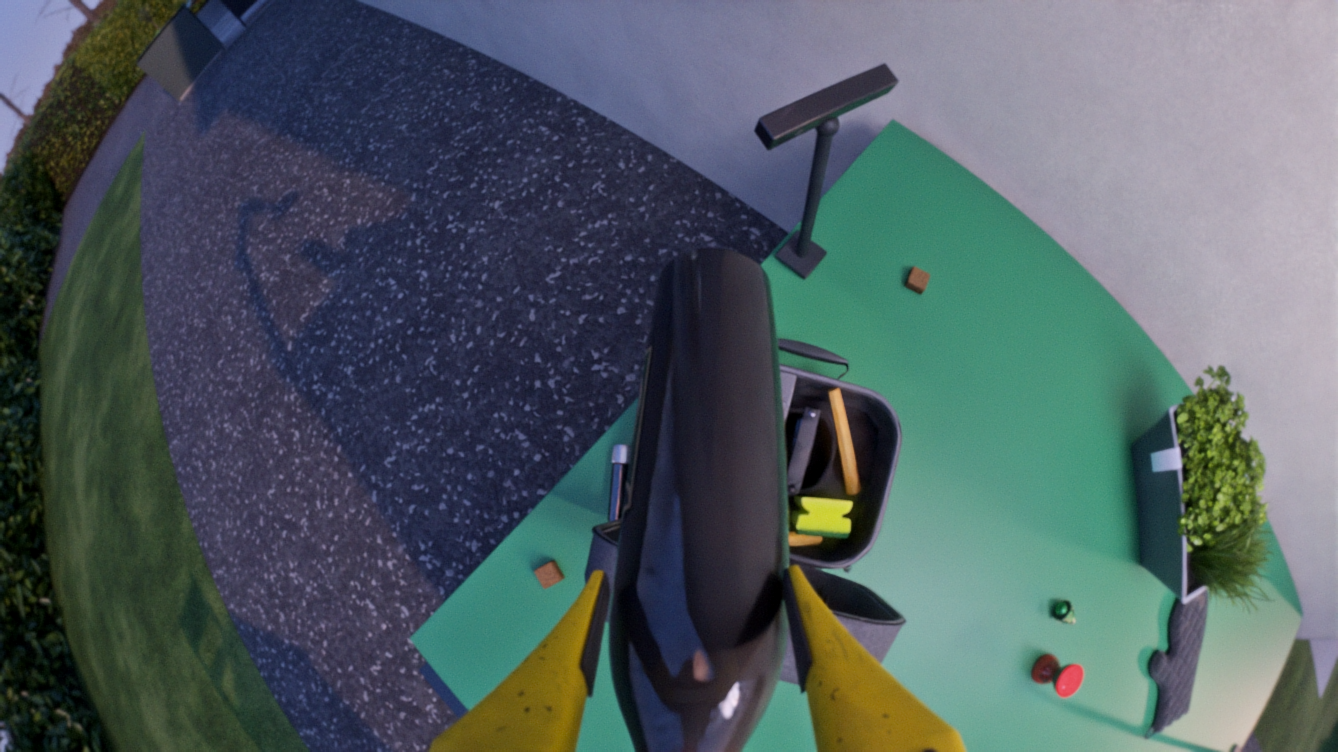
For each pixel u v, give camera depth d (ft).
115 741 4.595
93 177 14.571
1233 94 0.719
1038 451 1.935
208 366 6.501
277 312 6.389
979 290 2.219
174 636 5.159
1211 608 1.296
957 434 2.054
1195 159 1.127
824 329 2.319
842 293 2.353
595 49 4.777
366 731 4.334
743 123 4.140
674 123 5.038
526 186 6.030
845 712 0.275
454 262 5.895
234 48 11.410
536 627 2.146
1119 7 0.999
